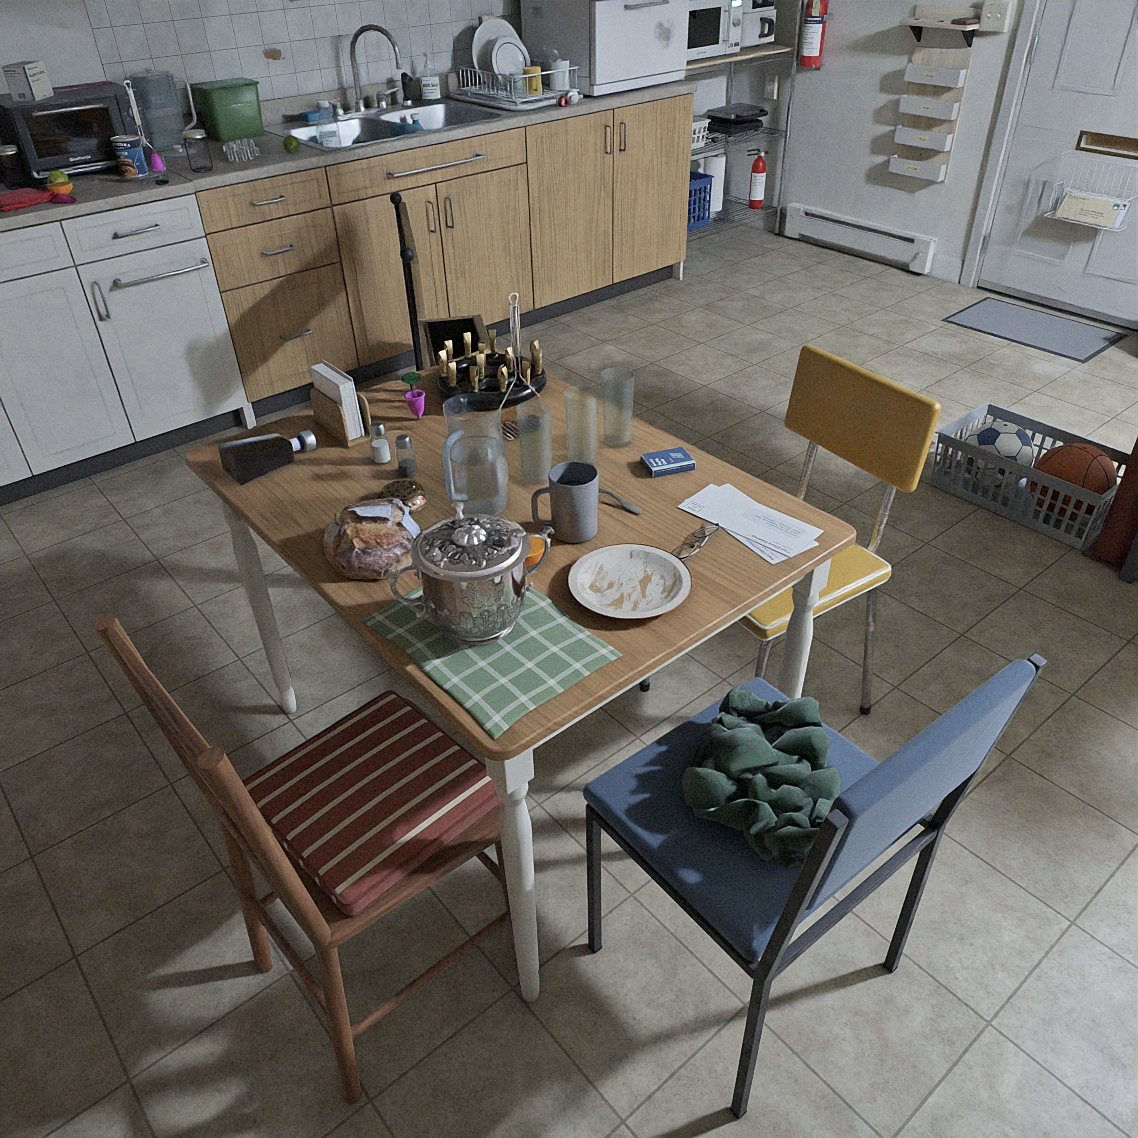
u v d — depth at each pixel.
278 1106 1.578
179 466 3.344
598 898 1.691
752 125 4.951
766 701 1.596
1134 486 2.598
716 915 1.339
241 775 2.170
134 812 2.090
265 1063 1.636
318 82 3.738
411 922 1.852
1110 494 2.686
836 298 4.503
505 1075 1.610
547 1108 1.565
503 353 2.266
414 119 3.823
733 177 5.434
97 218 2.888
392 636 1.420
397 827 1.441
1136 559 2.620
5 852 2.012
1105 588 2.650
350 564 1.522
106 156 3.070
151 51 3.317
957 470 3.182
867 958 1.767
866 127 4.673
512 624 1.434
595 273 4.338
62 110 2.899
